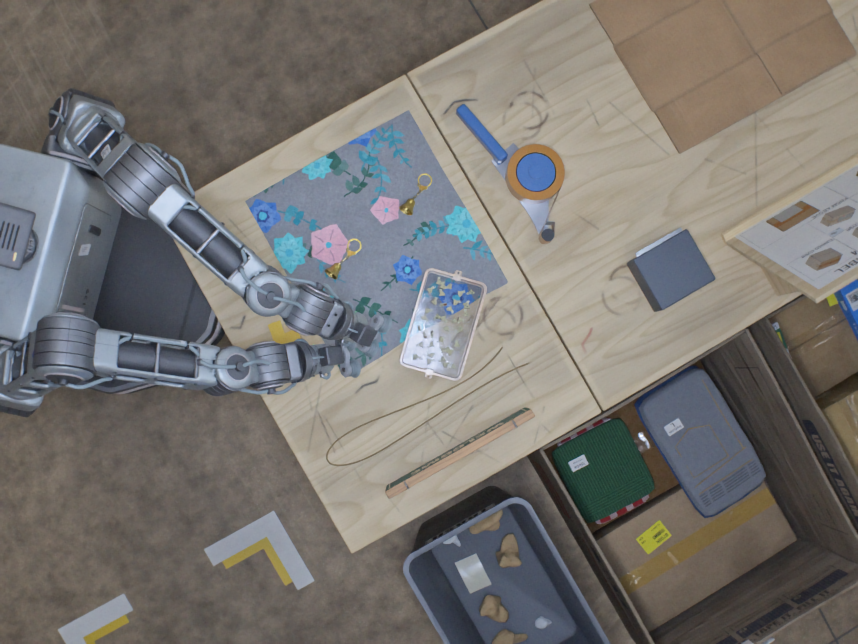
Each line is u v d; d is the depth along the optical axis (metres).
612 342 2.107
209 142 2.890
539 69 2.132
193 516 2.844
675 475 2.706
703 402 2.651
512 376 2.104
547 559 2.509
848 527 2.323
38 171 1.867
